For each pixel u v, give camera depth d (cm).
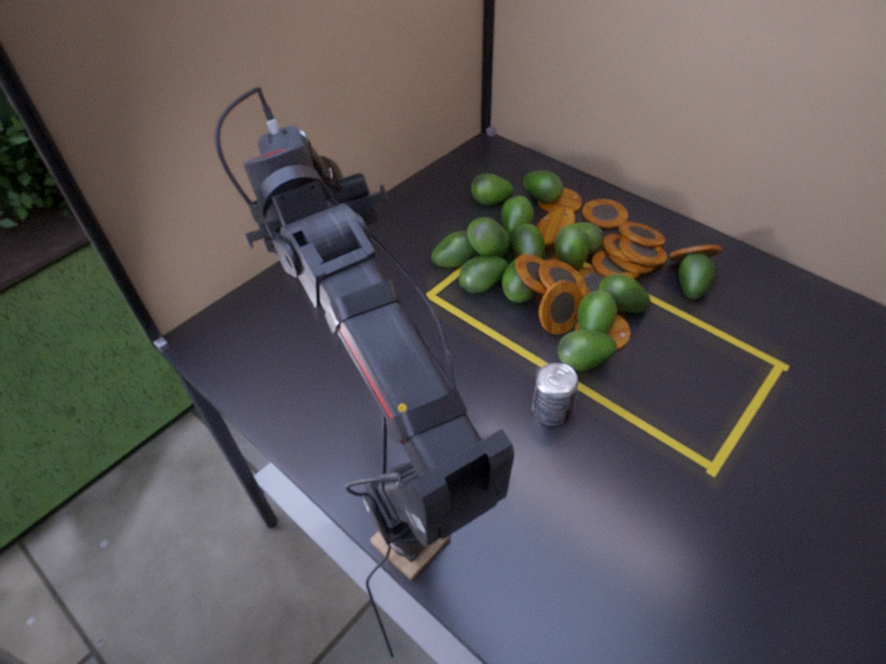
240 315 117.4
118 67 84.8
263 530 171.8
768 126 111.0
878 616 77.8
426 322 115.0
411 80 131.1
